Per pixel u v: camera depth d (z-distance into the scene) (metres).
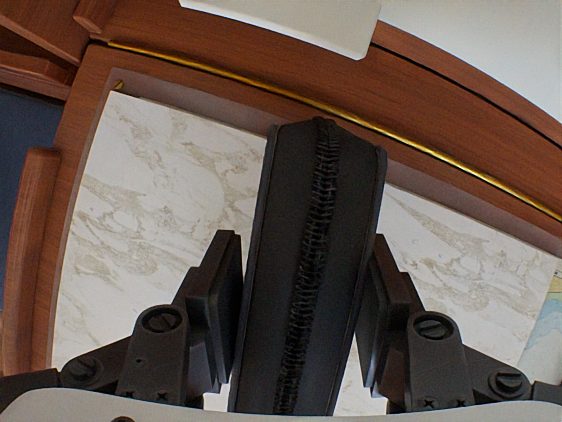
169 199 0.201
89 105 0.198
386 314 0.083
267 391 0.100
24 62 0.182
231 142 0.200
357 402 0.219
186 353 0.070
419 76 0.208
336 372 0.105
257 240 0.099
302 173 0.096
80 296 0.203
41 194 0.186
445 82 0.209
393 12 0.083
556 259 0.219
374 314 0.088
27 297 0.194
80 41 0.188
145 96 0.200
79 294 0.203
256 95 0.204
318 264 0.096
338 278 0.098
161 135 0.197
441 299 0.215
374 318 0.088
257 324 0.099
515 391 0.060
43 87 0.309
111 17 0.193
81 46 0.192
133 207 0.200
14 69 0.184
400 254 0.211
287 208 0.096
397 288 0.086
